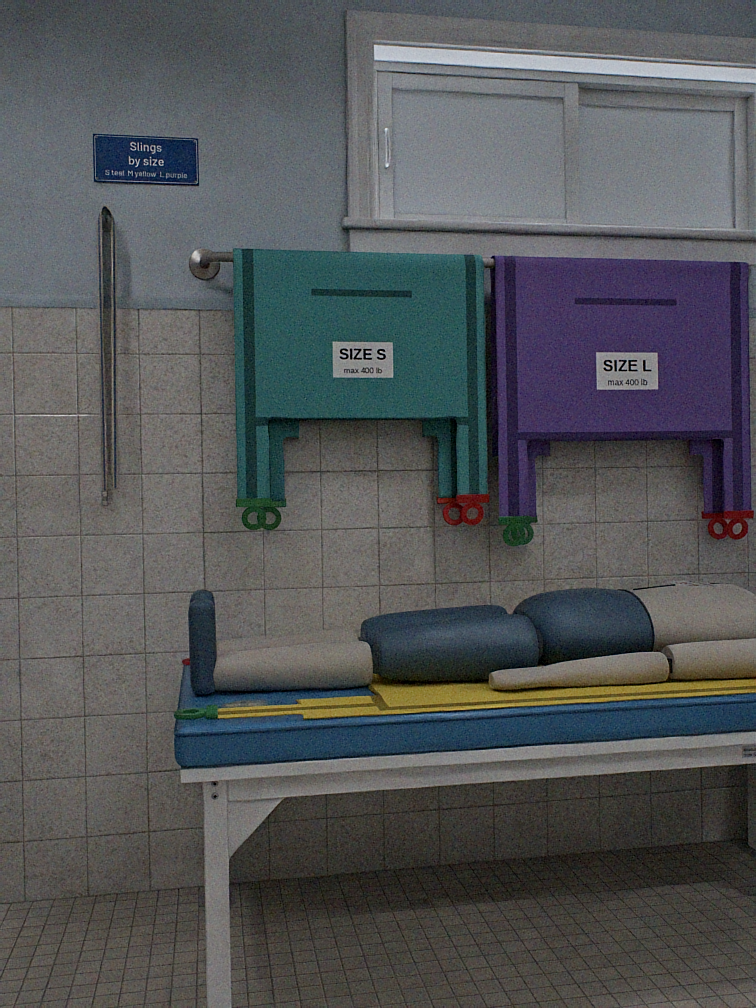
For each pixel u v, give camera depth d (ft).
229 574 8.154
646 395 8.441
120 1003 6.305
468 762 5.917
